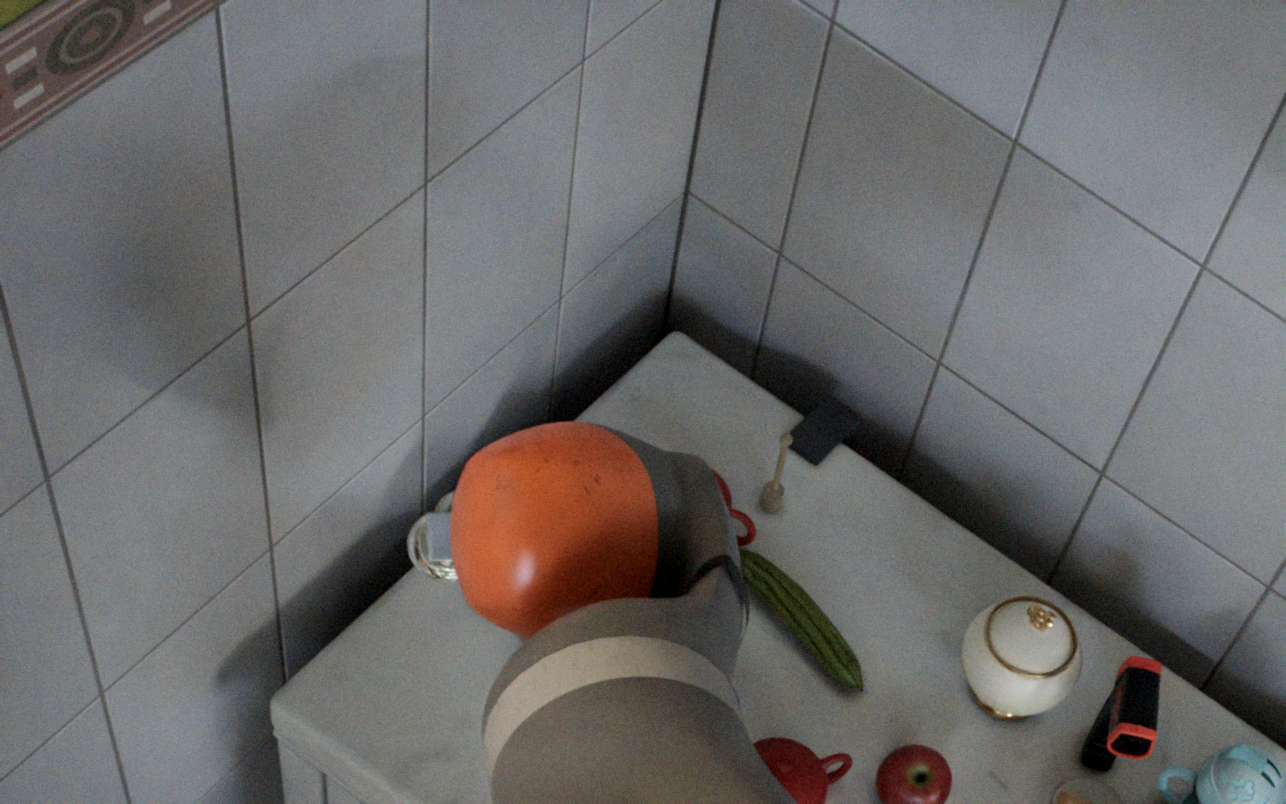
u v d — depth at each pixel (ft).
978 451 6.972
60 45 3.912
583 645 3.398
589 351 7.043
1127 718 5.990
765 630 6.479
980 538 7.296
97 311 4.528
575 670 3.357
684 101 6.452
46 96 3.966
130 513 5.162
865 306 6.788
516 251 6.098
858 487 6.816
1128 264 5.999
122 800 6.117
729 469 6.742
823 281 6.821
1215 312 5.937
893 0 5.818
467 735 6.092
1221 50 5.308
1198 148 5.567
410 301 5.729
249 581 5.945
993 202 6.143
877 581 6.655
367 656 6.147
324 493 6.004
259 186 4.762
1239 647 6.903
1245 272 5.771
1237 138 5.470
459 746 6.070
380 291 5.549
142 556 5.342
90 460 4.863
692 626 3.540
